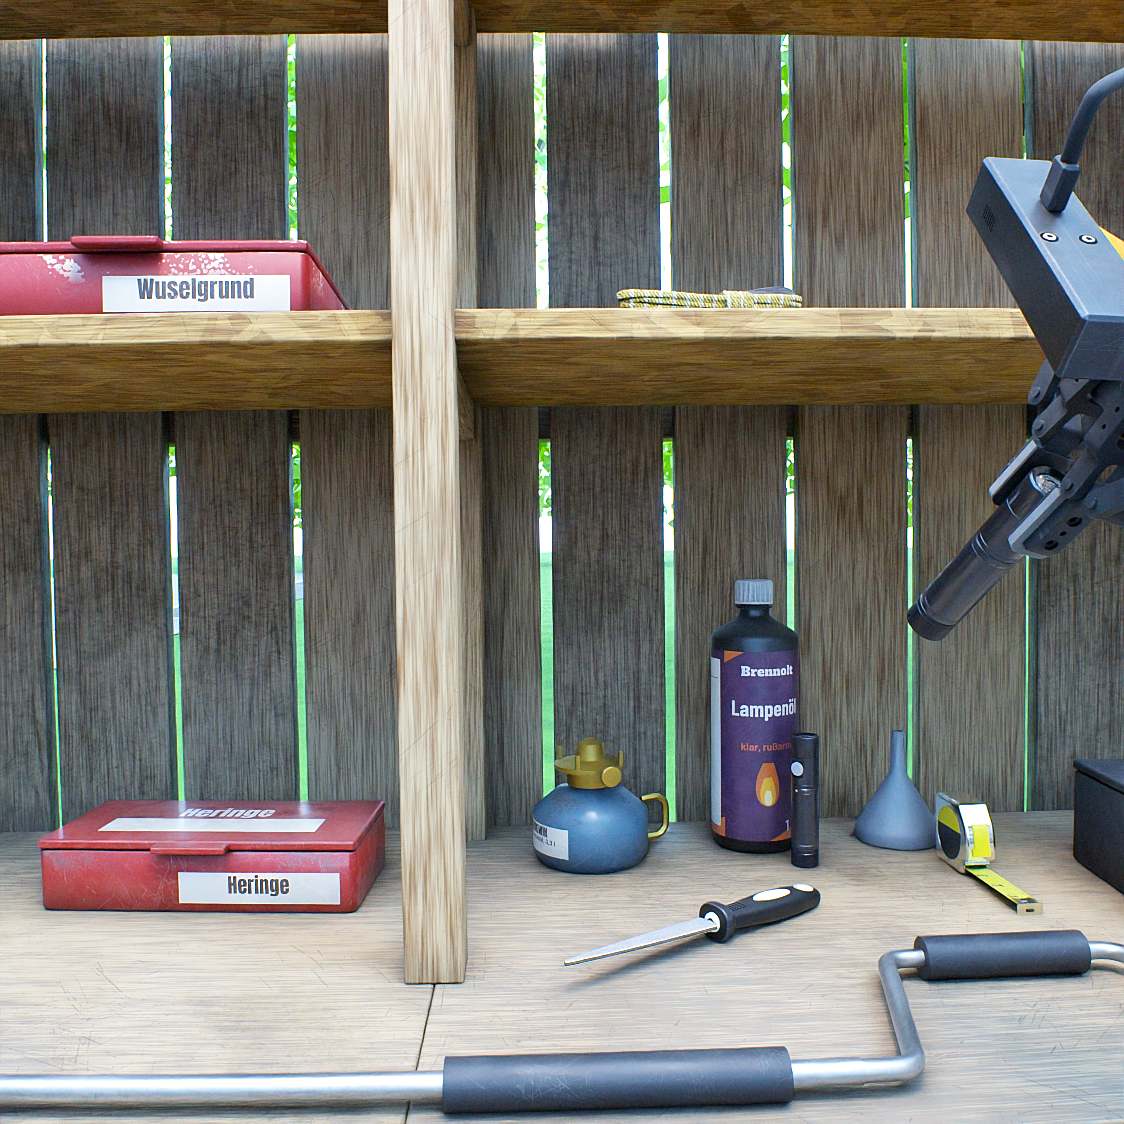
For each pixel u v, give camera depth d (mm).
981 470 1018
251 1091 487
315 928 733
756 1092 488
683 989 627
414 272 624
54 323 633
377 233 993
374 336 639
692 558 1012
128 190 983
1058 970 626
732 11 930
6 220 981
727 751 896
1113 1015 578
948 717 1026
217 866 761
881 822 906
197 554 998
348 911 761
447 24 620
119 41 978
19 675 996
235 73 984
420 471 628
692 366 750
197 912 765
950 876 823
